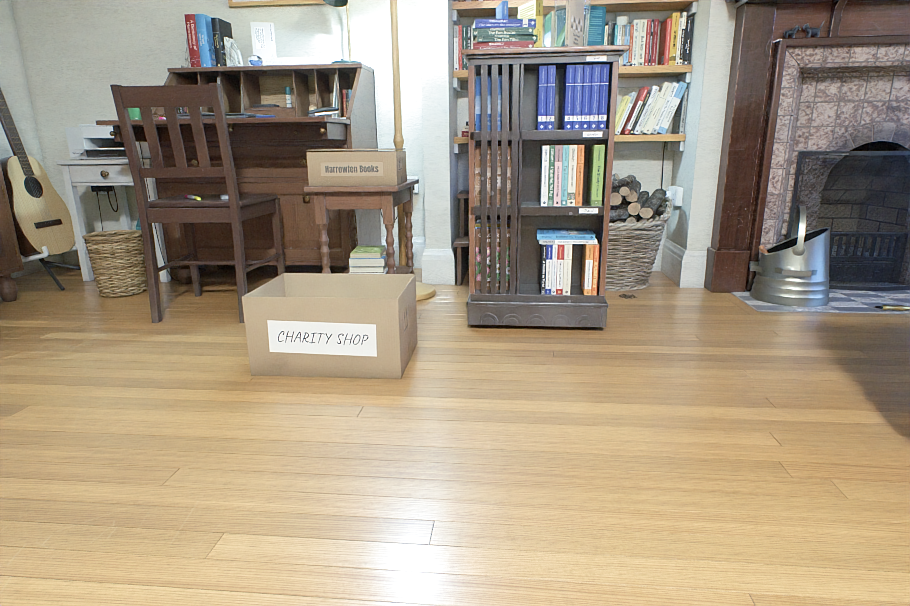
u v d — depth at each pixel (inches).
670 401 59.68
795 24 91.85
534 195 83.86
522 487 45.02
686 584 34.94
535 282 87.35
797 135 100.50
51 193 115.52
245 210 87.83
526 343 77.58
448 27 100.22
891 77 96.66
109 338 81.59
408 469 47.70
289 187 104.82
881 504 42.41
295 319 65.29
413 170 121.12
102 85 122.80
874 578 35.25
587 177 82.43
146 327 86.41
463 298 100.72
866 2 90.07
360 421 56.13
